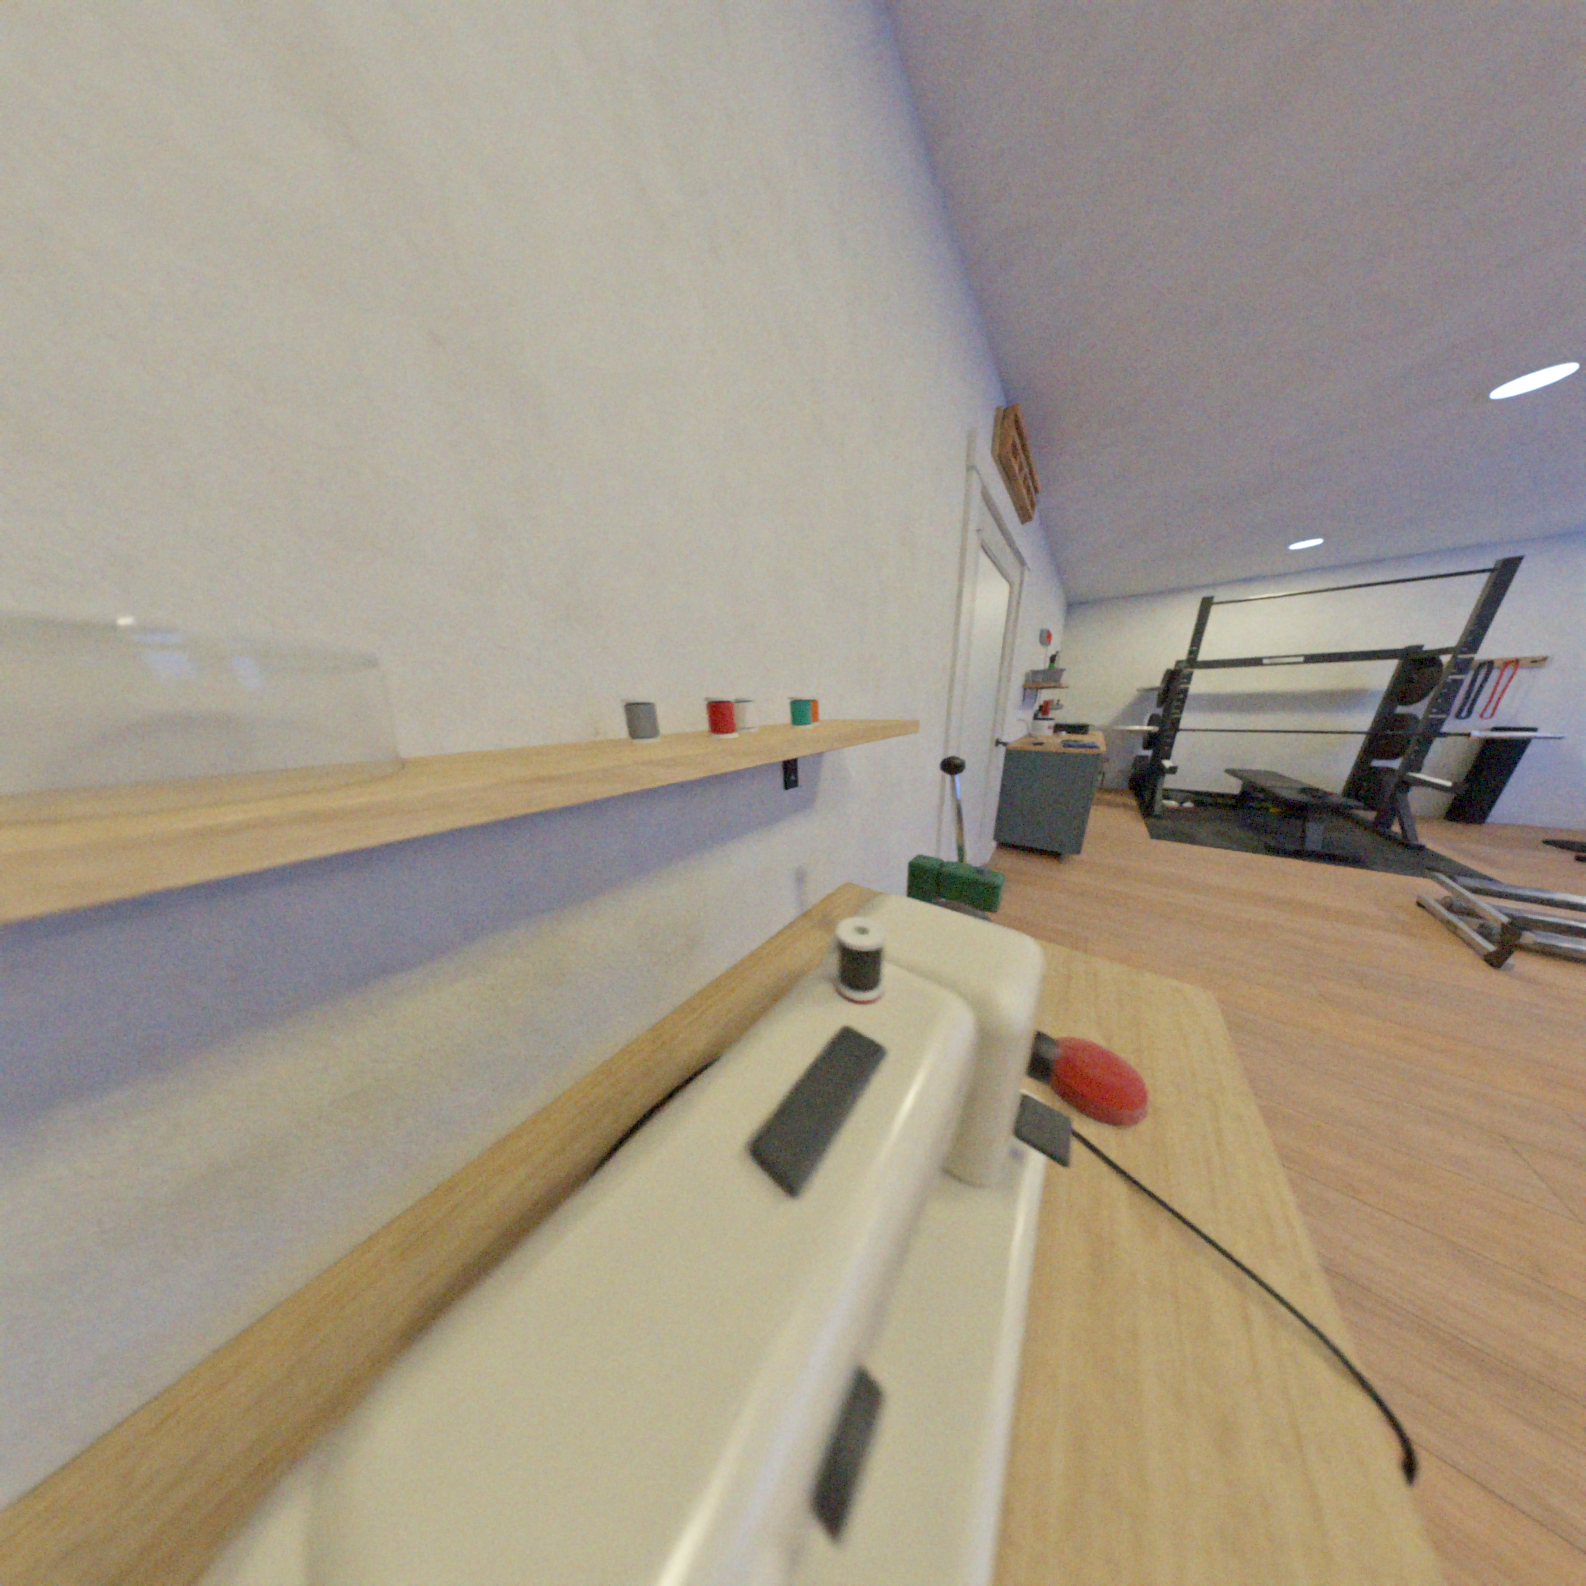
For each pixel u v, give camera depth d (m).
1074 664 3.875
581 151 0.278
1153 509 1.873
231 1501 0.186
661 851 0.430
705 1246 0.116
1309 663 2.810
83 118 0.153
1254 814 2.968
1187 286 0.849
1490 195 0.704
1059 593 3.079
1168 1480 0.186
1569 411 1.269
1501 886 1.537
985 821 2.056
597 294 0.299
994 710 1.845
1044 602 2.494
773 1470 0.084
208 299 0.179
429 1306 0.245
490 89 0.238
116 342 0.165
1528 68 0.560
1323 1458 0.190
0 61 0.142
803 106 0.422
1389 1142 0.810
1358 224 0.743
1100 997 0.483
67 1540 0.178
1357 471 1.589
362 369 0.217
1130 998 0.480
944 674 1.118
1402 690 2.604
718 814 0.491
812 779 0.651
